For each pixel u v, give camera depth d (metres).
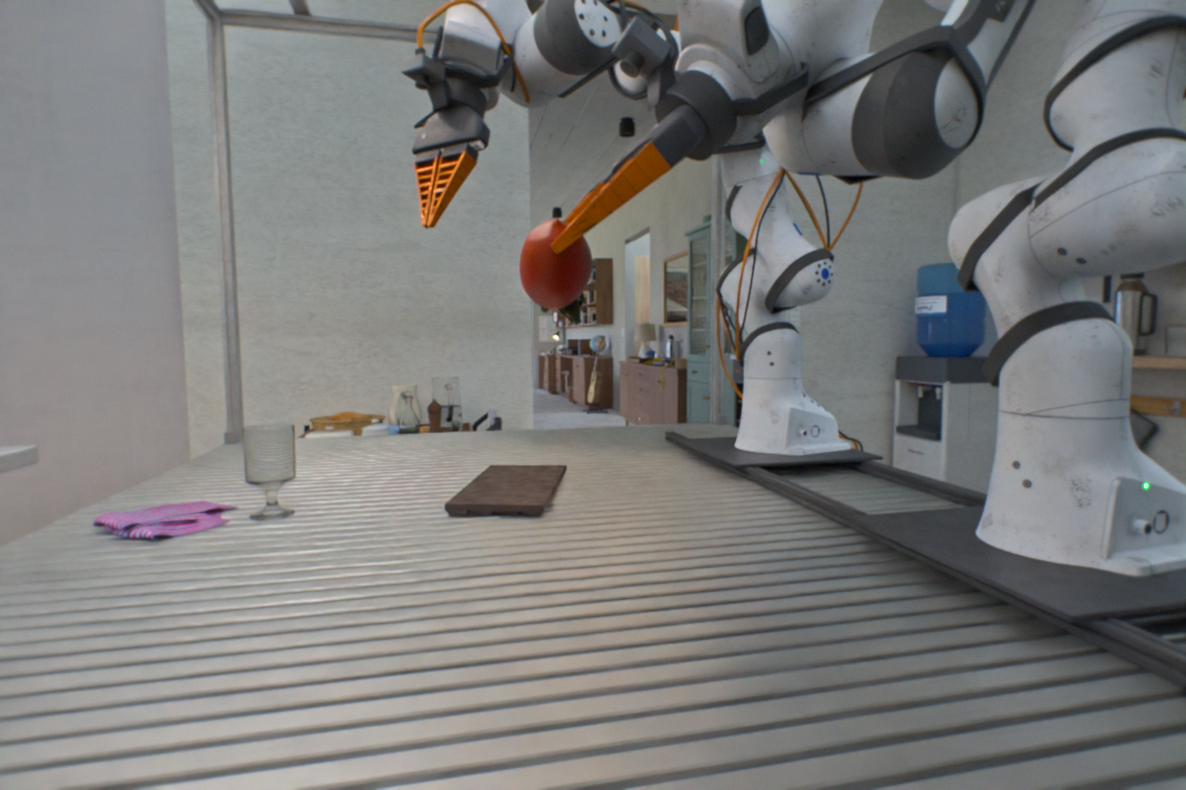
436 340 2.535
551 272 0.463
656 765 0.372
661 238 7.226
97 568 0.708
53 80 2.274
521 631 0.544
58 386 2.345
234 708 0.433
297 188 2.387
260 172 2.356
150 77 2.337
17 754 0.387
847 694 0.444
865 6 0.519
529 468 1.136
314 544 0.785
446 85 0.766
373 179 2.442
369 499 1.002
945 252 3.007
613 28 0.822
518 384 2.618
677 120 0.455
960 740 0.393
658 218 7.314
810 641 0.524
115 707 0.443
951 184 2.988
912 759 0.376
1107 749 0.383
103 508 0.955
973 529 0.732
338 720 0.419
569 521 0.869
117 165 2.335
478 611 0.587
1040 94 2.559
